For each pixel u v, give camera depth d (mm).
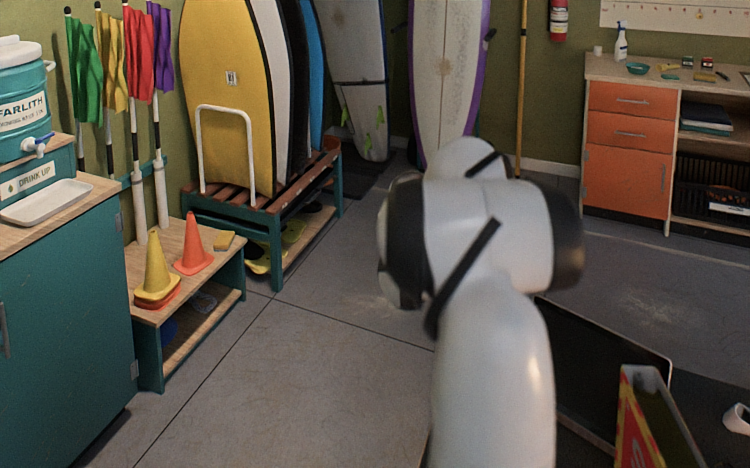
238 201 2385
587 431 919
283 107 2444
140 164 2282
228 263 2302
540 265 474
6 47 1524
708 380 1052
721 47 2970
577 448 917
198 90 2377
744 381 1918
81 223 1529
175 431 1731
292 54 2535
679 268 2524
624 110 2736
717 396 1018
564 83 3342
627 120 2738
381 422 1757
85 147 2020
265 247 2571
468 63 3117
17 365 1376
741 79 2682
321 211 2904
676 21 3024
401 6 3691
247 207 2349
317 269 2519
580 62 3283
